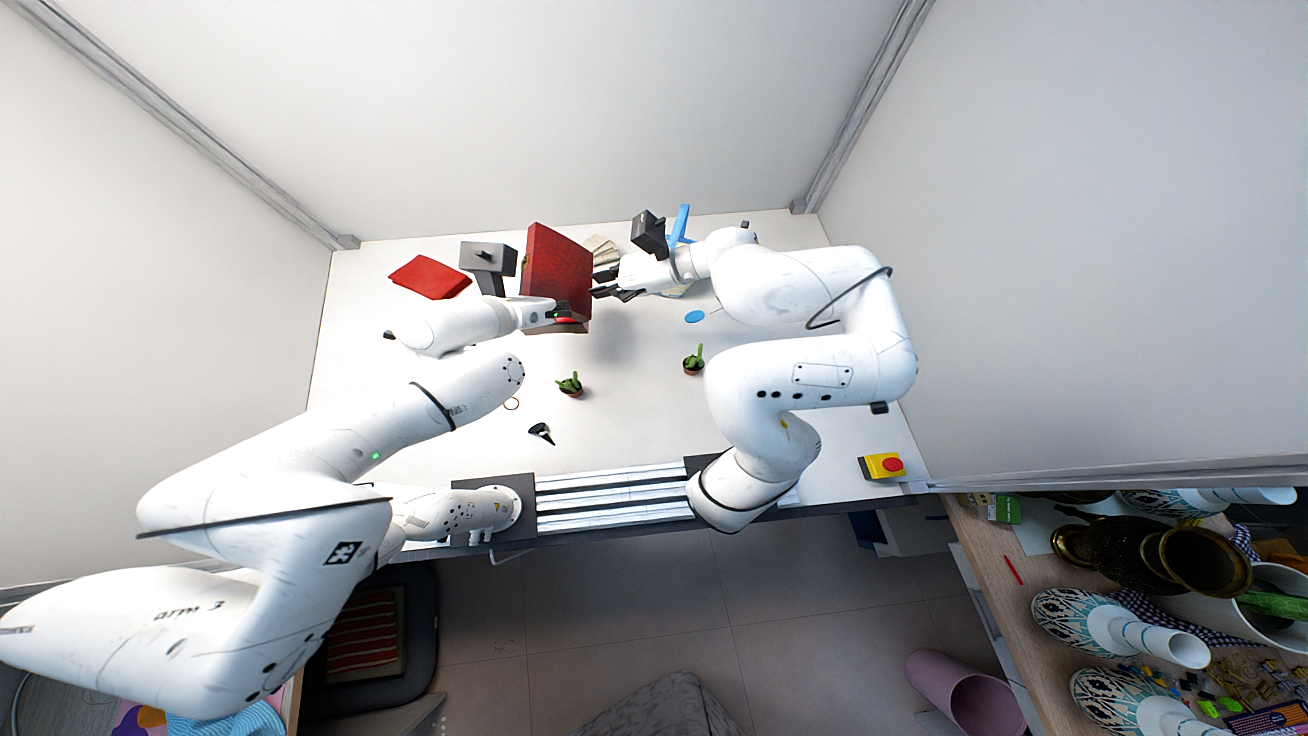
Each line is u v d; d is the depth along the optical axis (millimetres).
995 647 994
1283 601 754
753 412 320
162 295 698
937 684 1308
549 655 1501
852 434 936
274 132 815
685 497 880
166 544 643
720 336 1035
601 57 742
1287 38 350
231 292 822
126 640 236
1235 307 407
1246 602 798
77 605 243
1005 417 688
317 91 748
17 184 548
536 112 832
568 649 1508
